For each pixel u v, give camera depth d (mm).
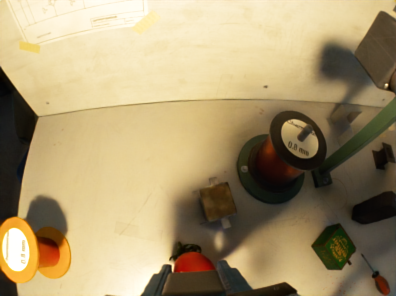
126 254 260
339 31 250
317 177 326
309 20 240
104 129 357
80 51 253
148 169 327
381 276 221
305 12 228
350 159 364
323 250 249
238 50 298
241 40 280
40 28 192
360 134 223
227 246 277
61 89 312
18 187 1098
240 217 300
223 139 363
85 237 263
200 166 336
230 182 326
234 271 176
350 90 397
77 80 303
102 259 251
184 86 363
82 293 218
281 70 342
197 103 398
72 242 256
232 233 287
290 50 298
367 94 410
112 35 243
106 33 238
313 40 275
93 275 236
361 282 236
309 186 330
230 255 271
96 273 239
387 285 204
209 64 322
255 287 247
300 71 344
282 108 410
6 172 1134
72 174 310
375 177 346
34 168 305
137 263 255
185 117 380
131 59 290
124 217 287
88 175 312
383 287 205
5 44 186
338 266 226
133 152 339
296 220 300
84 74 296
